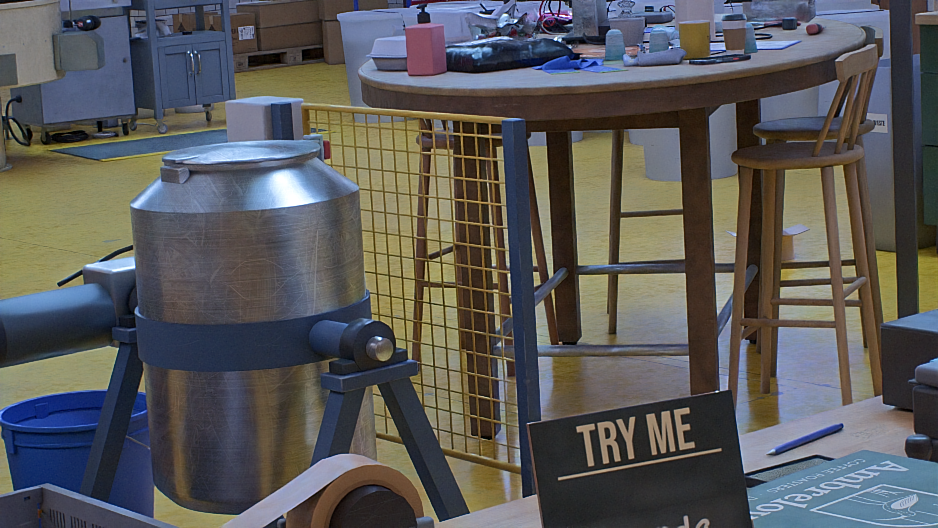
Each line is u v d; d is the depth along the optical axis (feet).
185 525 18.365
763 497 6.322
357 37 46.238
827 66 19.803
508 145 12.990
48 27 41.380
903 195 22.584
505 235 31.624
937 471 6.478
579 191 35.355
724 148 35.805
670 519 5.593
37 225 35.152
